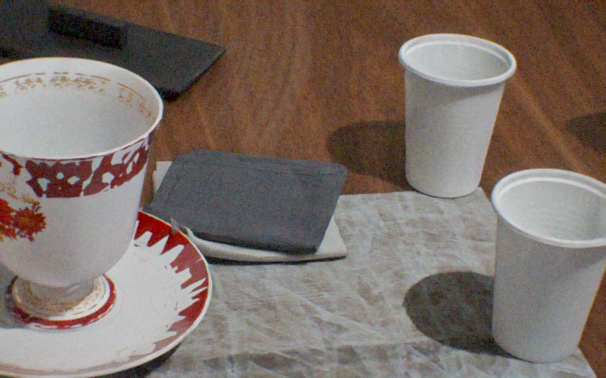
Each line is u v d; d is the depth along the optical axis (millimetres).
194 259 796
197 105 984
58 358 733
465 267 843
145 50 1020
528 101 1023
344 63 1051
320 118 981
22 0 1073
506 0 1164
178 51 1023
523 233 725
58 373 709
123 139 757
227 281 814
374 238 861
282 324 785
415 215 886
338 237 845
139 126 742
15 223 704
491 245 864
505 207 770
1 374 703
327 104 998
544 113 1010
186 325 747
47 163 673
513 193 771
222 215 854
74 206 695
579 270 735
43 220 698
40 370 718
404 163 939
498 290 767
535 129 990
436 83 861
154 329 758
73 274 724
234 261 831
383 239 861
